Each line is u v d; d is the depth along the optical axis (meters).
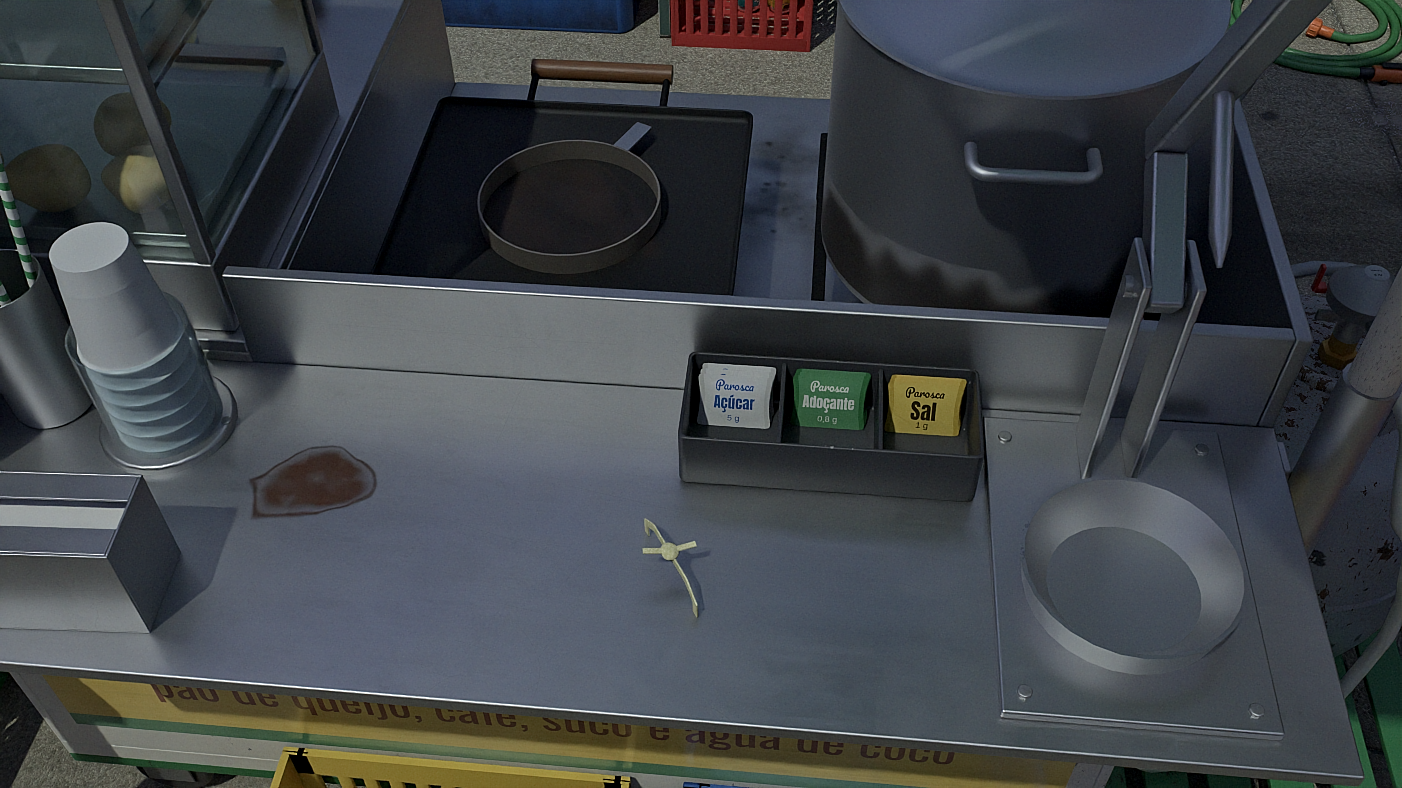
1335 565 1.394
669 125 1.369
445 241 1.250
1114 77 0.964
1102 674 0.831
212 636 0.869
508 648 0.860
